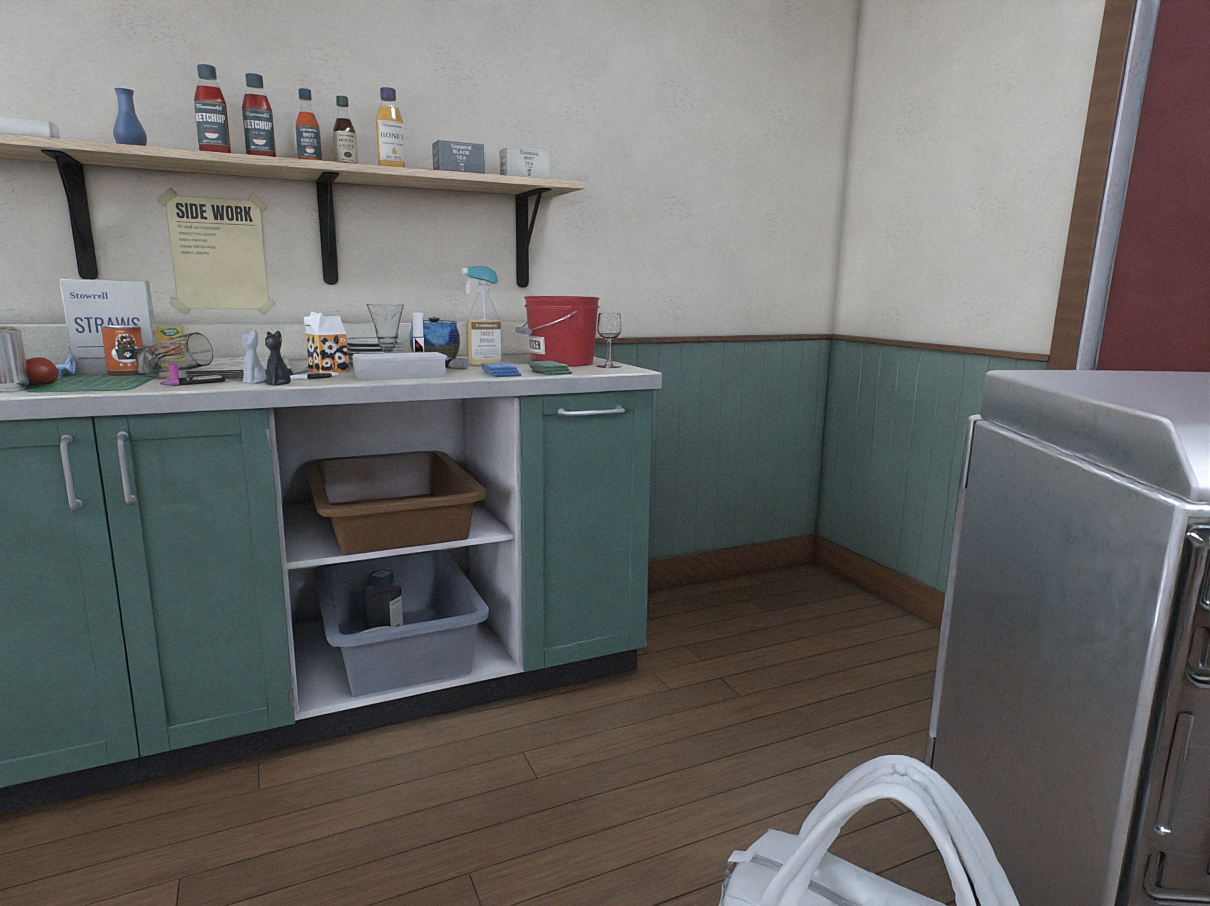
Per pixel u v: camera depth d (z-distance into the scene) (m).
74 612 1.542
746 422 2.847
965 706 1.464
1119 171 1.961
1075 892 1.096
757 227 2.688
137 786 1.714
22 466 1.453
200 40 1.896
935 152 2.432
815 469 3.041
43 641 1.531
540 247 2.370
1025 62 2.137
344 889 1.433
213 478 1.596
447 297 2.282
